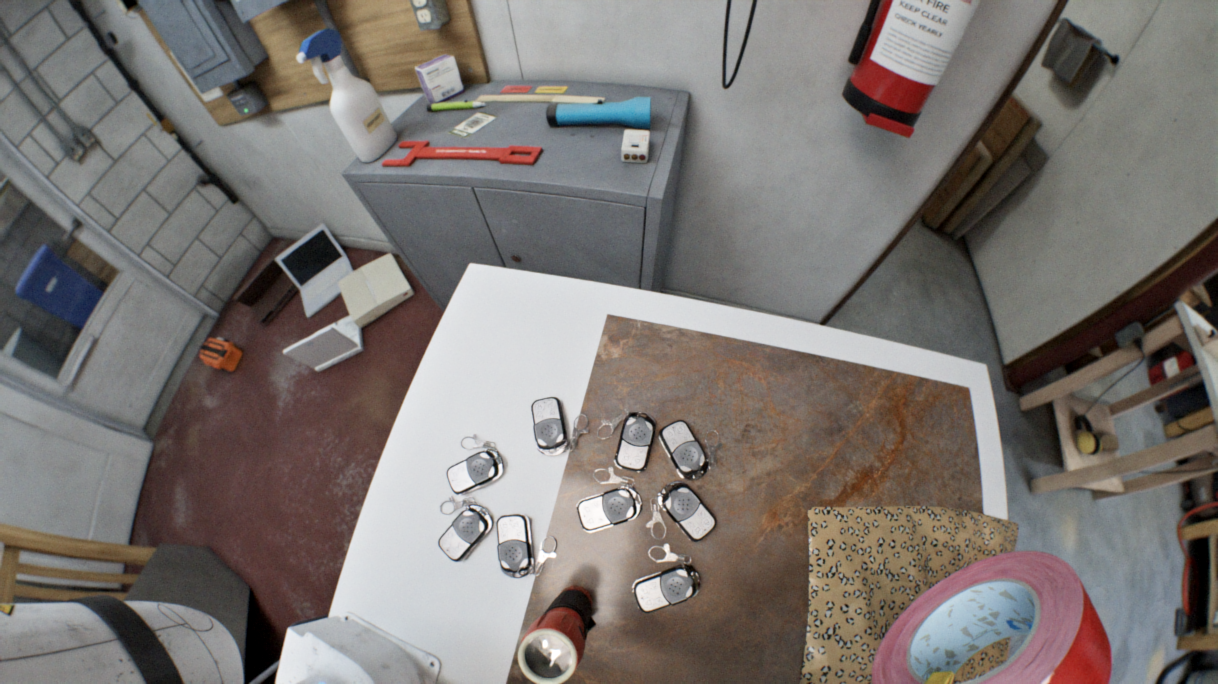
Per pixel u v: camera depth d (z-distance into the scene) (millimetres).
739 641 273
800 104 630
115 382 1058
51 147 474
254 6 467
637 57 646
